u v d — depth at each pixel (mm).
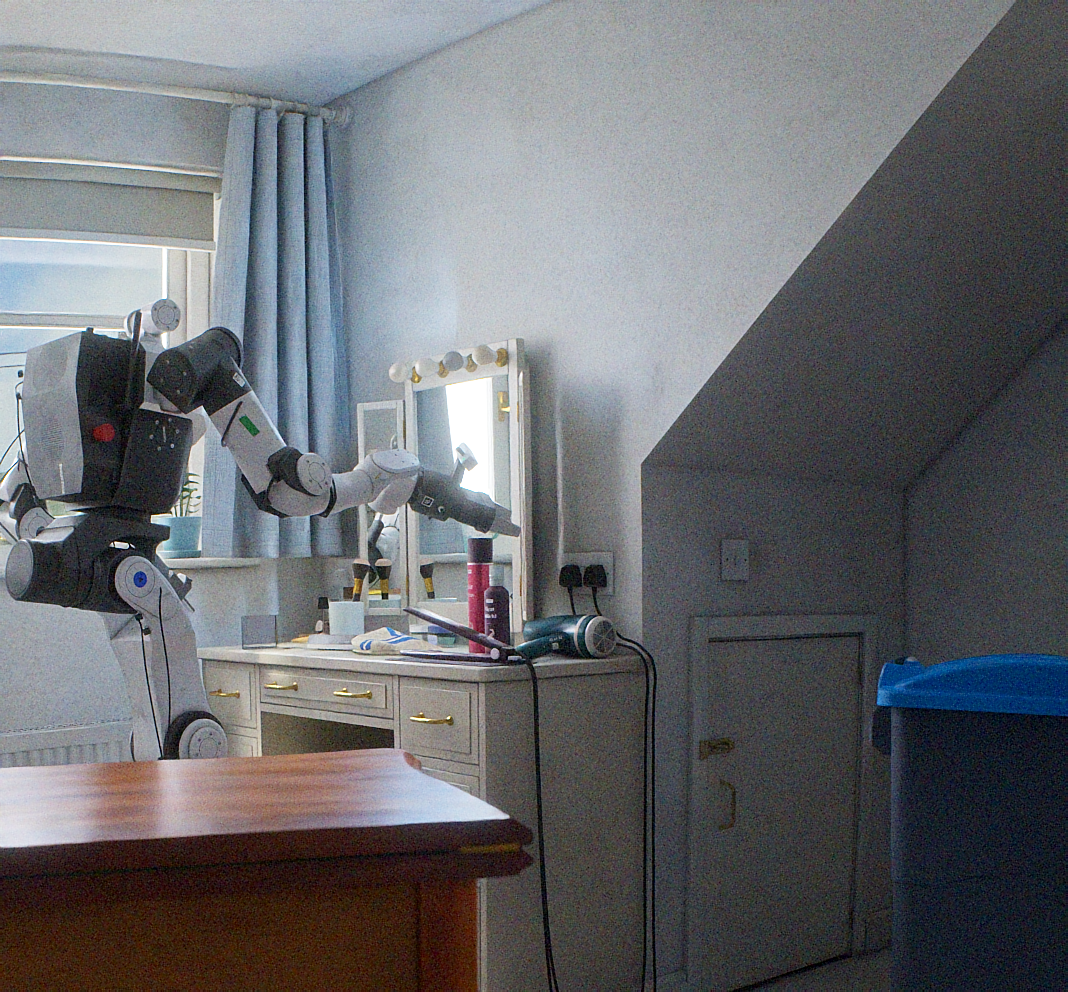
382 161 3059
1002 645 2922
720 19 2149
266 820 991
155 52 2742
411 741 2528
